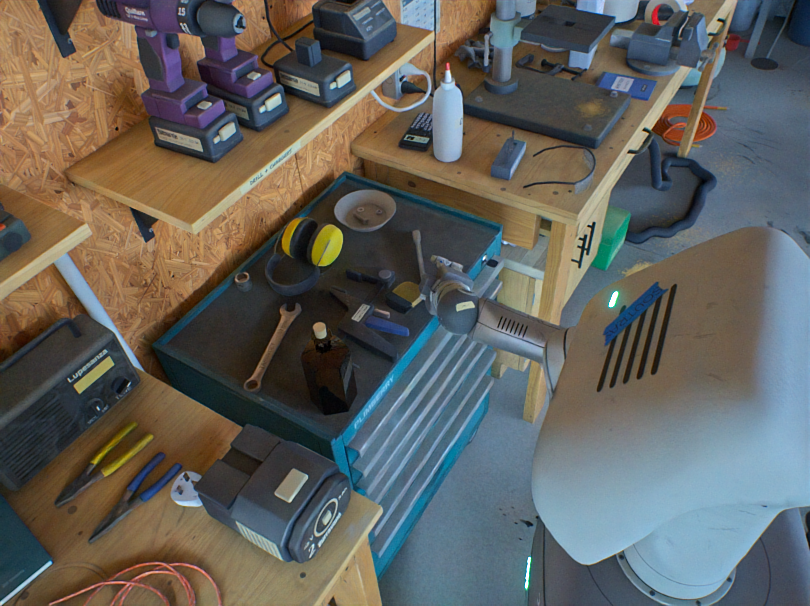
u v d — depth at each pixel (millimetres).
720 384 270
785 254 317
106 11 926
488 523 1929
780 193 2873
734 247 326
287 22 1347
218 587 913
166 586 918
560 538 327
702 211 2820
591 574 454
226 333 1331
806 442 264
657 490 280
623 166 1846
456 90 1503
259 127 1078
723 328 291
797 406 269
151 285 1293
